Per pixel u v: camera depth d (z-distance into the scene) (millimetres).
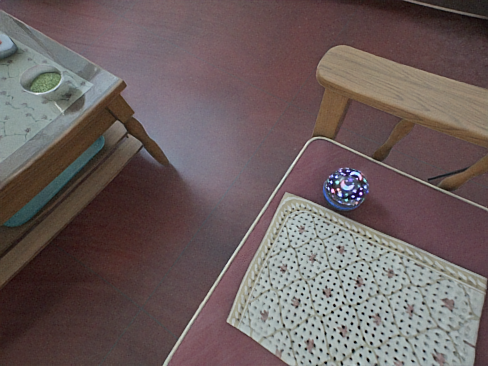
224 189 1033
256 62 1254
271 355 497
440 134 1062
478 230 561
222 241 960
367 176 614
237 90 1204
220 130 1133
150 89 1231
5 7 1426
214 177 1055
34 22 1392
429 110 449
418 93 462
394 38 1242
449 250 546
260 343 498
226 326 520
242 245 582
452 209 580
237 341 509
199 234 975
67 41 1347
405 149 1048
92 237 997
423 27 1249
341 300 513
